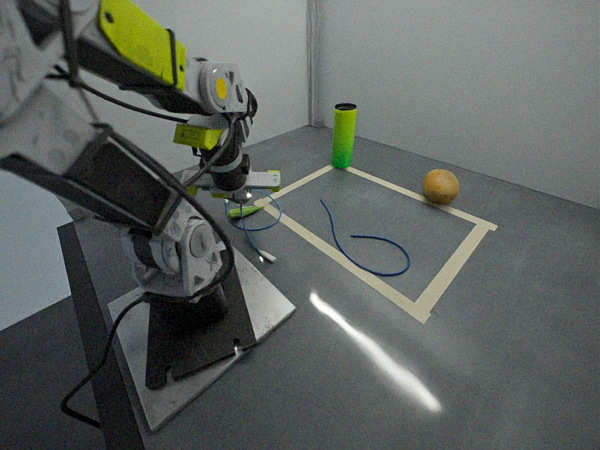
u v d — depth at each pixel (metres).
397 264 0.419
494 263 0.413
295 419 0.264
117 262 0.449
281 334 0.335
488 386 0.280
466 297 0.366
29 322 1.366
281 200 0.580
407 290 0.380
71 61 0.136
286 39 0.756
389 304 0.363
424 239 0.462
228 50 0.660
